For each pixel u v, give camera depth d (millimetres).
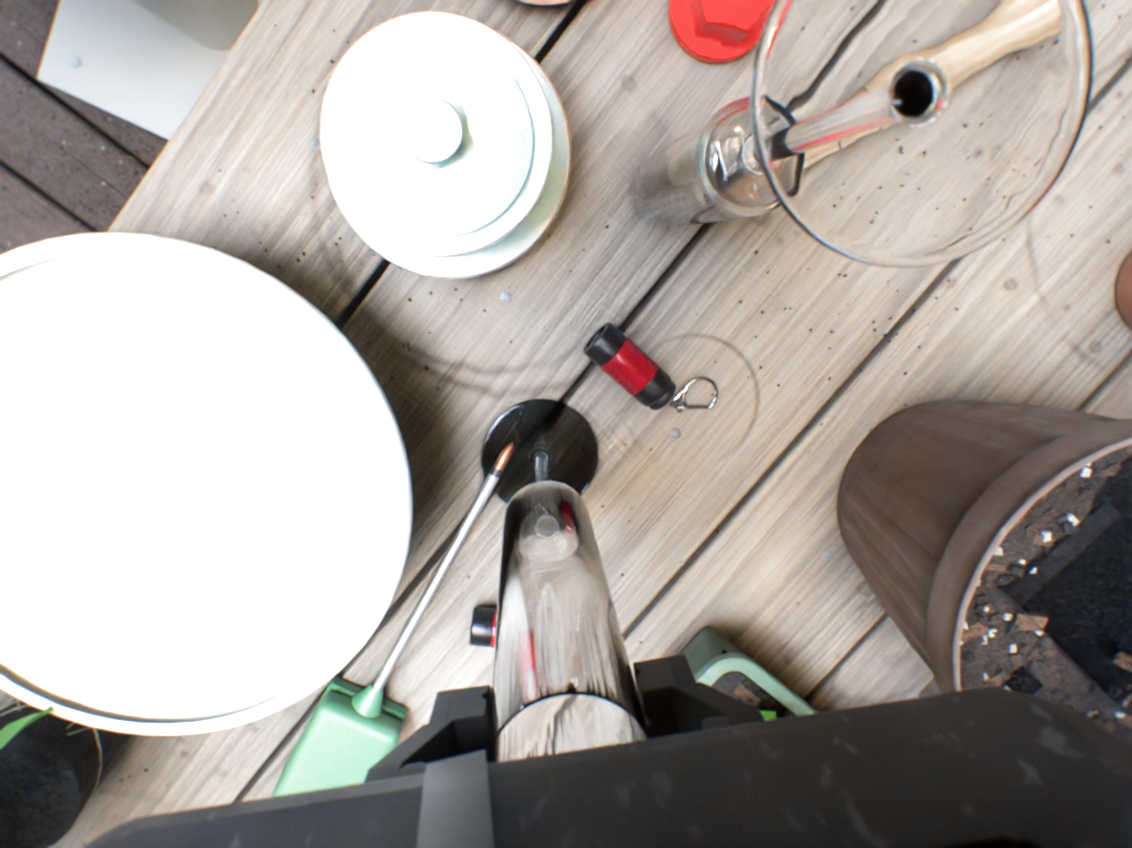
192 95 1125
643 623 431
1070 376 413
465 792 127
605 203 376
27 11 1097
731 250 385
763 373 401
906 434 377
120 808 436
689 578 426
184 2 920
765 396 404
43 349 354
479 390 393
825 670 445
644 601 427
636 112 367
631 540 418
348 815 131
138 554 397
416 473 402
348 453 391
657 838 115
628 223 379
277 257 372
